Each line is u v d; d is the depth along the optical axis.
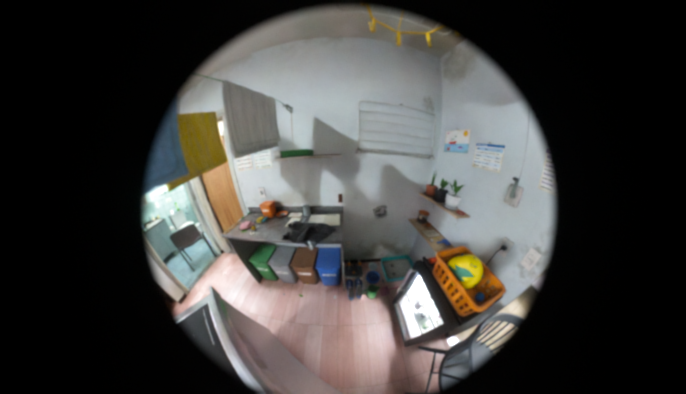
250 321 0.508
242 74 0.563
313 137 0.959
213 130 0.439
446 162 0.952
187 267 1.022
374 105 0.853
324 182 1.152
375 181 1.172
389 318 0.961
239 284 1.140
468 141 0.656
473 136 0.602
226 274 1.212
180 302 0.503
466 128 0.644
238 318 0.396
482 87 0.359
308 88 0.752
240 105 0.318
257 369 0.154
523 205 0.310
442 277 0.523
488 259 0.521
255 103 0.401
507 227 0.413
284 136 0.930
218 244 1.487
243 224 0.931
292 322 0.886
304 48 0.544
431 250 1.197
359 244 1.537
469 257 0.451
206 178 1.165
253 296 1.050
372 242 1.533
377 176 1.150
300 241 0.842
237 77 0.564
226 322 0.258
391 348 0.679
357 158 1.065
